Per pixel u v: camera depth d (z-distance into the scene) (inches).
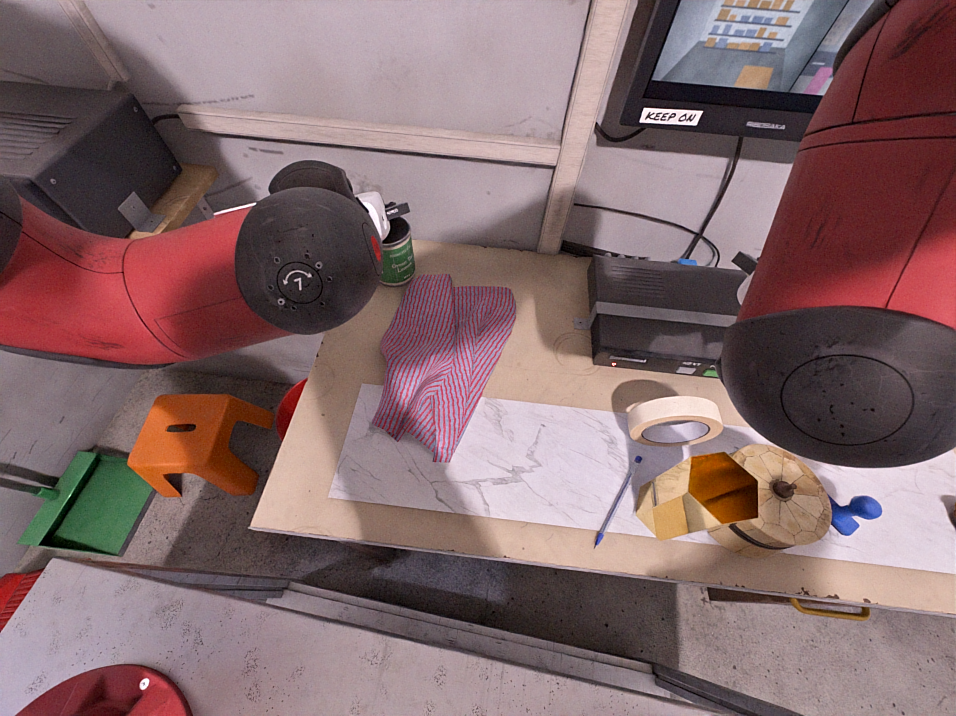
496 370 23.65
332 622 16.43
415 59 19.82
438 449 19.88
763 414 6.64
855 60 5.41
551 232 27.12
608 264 26.27
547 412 22.20
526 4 17.52
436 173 25.10
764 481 17.49
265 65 20.81
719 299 24.94
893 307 5.34
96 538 44.20
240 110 22.82
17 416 41.12
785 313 6.21
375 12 18.36
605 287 25.14
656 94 17.43
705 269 26.34
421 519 19.02
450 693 15.31
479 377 23.16
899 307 5.31
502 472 20.30
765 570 18.37
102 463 48.63
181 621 16.23
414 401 21.41
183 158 26.19
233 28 19.53
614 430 21.76
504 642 35.75
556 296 26.98
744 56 15.93
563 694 15.42
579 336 25.23
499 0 17.51
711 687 27.29
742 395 6.99
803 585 18.09
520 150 22.43
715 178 23.39
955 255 4.93
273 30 19.42
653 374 23.90
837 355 5.67
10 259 6.92
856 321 5.50
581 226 27.37
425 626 36.18
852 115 5.40
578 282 27.76
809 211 5.99
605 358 23.05
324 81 21.16
